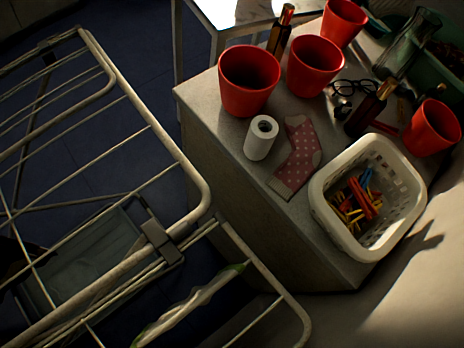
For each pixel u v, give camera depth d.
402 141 0.557
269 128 0.439
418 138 0.501
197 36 1.839
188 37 1.823
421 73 0.613
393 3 0.194
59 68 1.568
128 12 1.879
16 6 1.399
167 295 1.129
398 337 0.232
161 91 1.589
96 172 1.320
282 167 0.479
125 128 1.451
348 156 0.413
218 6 0.698
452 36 0.697
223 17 0.678
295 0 0.769
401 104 0.594
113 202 1.243
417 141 0.507
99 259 1.141
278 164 0.486
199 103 0.517
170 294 1.133
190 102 0.516
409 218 0.382
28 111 1.403
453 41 0.703
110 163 1.352
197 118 0.508
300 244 0.478
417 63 0.604
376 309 0.321
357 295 0.407
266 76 0.498
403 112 0.583
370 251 0.351
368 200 0.419
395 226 0.381
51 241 1.133
